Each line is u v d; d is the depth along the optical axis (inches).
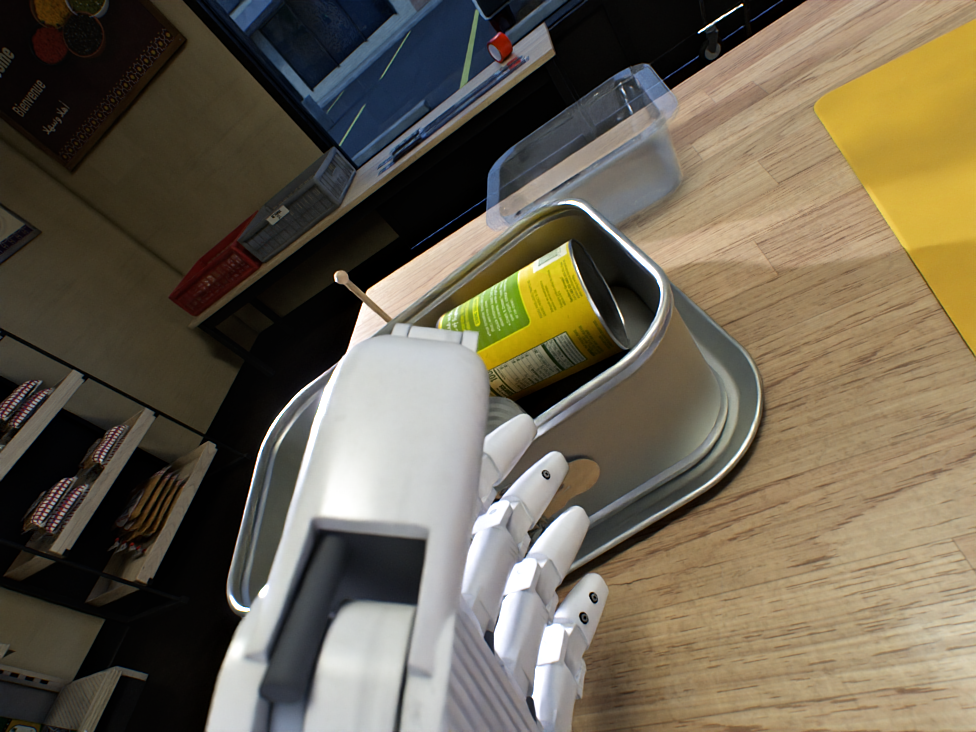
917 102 12.75
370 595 2.06
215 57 96.51
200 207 117.30
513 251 14.26
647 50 96.39
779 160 14.56
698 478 9.99
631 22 93.33
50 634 80.91
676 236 15.19
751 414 9.93
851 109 14.03
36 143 106.77
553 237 14.13
